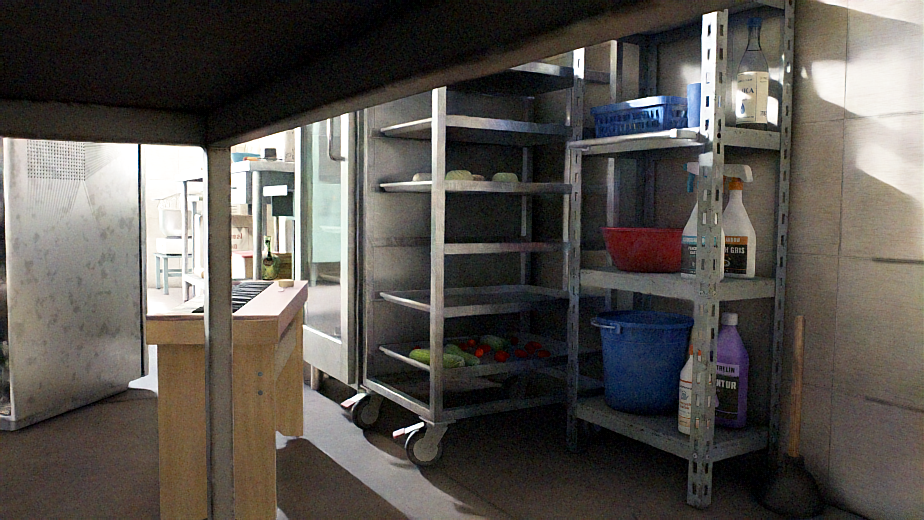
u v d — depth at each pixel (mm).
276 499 1604
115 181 2397
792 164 1665
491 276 2413
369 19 311
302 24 321
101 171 2329
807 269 1638
